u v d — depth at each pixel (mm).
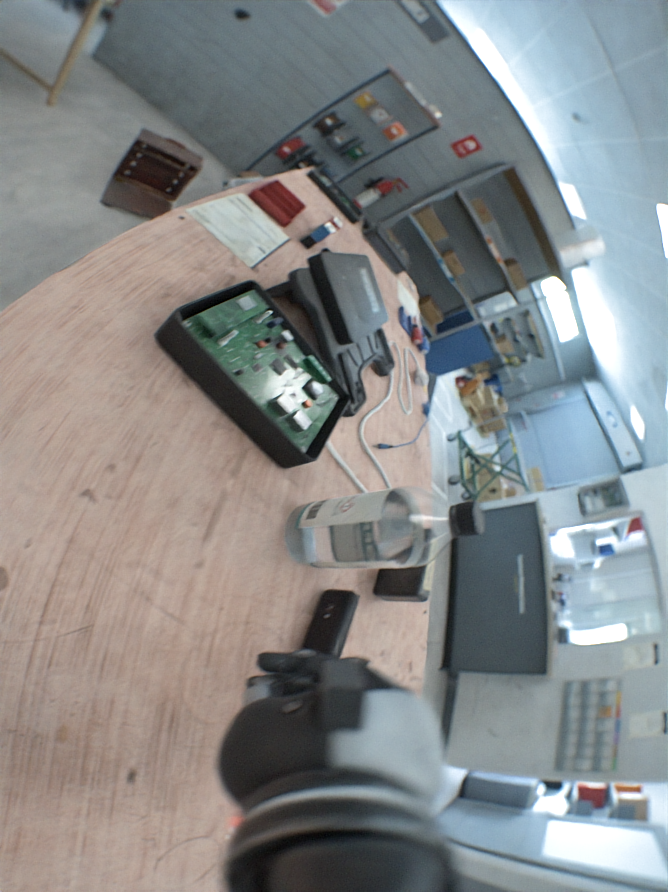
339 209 879
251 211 465
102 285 232
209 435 296
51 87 532
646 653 1304
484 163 1540
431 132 1423
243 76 1121
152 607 200
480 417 5379
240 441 325
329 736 70
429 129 1310
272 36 834
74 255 856
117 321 242
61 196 788
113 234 1006
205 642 220
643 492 2075
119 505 209
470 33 1193
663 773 609
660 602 1489
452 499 3267
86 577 171
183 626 212
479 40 1216
